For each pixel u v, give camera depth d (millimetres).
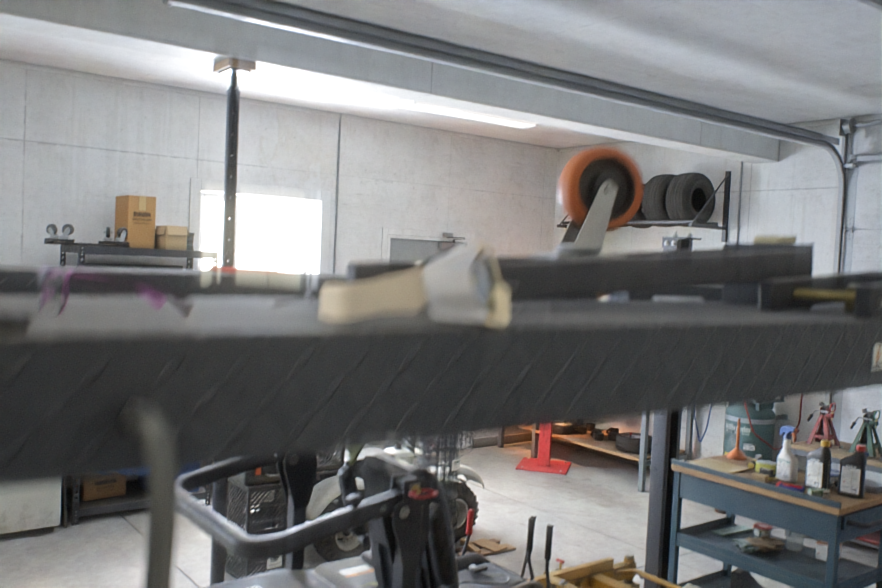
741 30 4128
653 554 4568
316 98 6472
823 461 3842
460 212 7945
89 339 646
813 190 6444
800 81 5156
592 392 992
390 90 4523
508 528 5796
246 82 5972
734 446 6433
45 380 628
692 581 4422
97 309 887
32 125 5678
